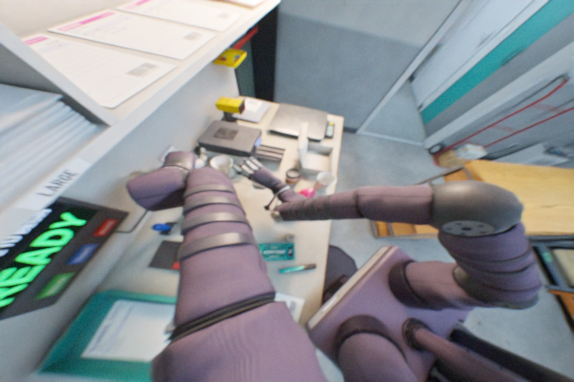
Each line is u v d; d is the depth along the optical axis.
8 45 0.104
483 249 0.207
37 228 0.259
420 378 0.385
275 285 0.519
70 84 0.135
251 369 0.072
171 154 0.351
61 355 0.382
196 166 0.368
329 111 2.008
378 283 0.474
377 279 0.479
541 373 0.303
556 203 0.770
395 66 1.446
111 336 0.411
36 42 0.223
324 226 0.640
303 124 0.638
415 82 3.213
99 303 0.437
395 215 0.229
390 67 1.459
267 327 0.086
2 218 0.122
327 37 1.323
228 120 0.748
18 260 0.249
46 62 0.120
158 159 0.531
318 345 0.389
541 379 0.297
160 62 0.240
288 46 1.422
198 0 0.386
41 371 0.349
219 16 0.352
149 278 0.483
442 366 0.396
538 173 0.866
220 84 0.746
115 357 0.395
